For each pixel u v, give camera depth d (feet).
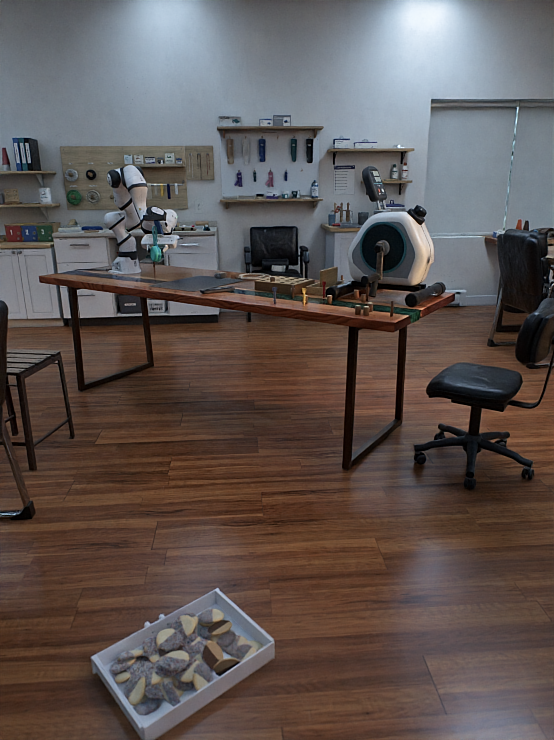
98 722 4.702
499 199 19.770
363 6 17.331
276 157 18.467
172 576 6.455
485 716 4.721
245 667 5.081
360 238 8.972
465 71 18.128
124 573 6.513
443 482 8.430
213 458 9.245
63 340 16.488
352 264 9.171
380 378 12.982
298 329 17.476
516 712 4.754
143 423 10.642
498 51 18.015
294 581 6.354
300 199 18.366
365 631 5.632
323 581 6.349
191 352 15.166
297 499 8.013
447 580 6.345
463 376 8.446
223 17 17.142
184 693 4.940
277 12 17.208
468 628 5.657
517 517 7.528
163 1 16.893
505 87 18.370
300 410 11.182
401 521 7.465
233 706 4.835
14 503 7.984
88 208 18.516
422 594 6.132
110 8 16.847
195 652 5.214
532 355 7.410
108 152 18.028
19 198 18.325
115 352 15.237
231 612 5.770
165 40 17.219
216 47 17.382
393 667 5.209
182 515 7.651
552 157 19.454
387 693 4.943
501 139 19.139
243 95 17.863
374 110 18.292
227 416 10.926
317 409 11.223
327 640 5.526
